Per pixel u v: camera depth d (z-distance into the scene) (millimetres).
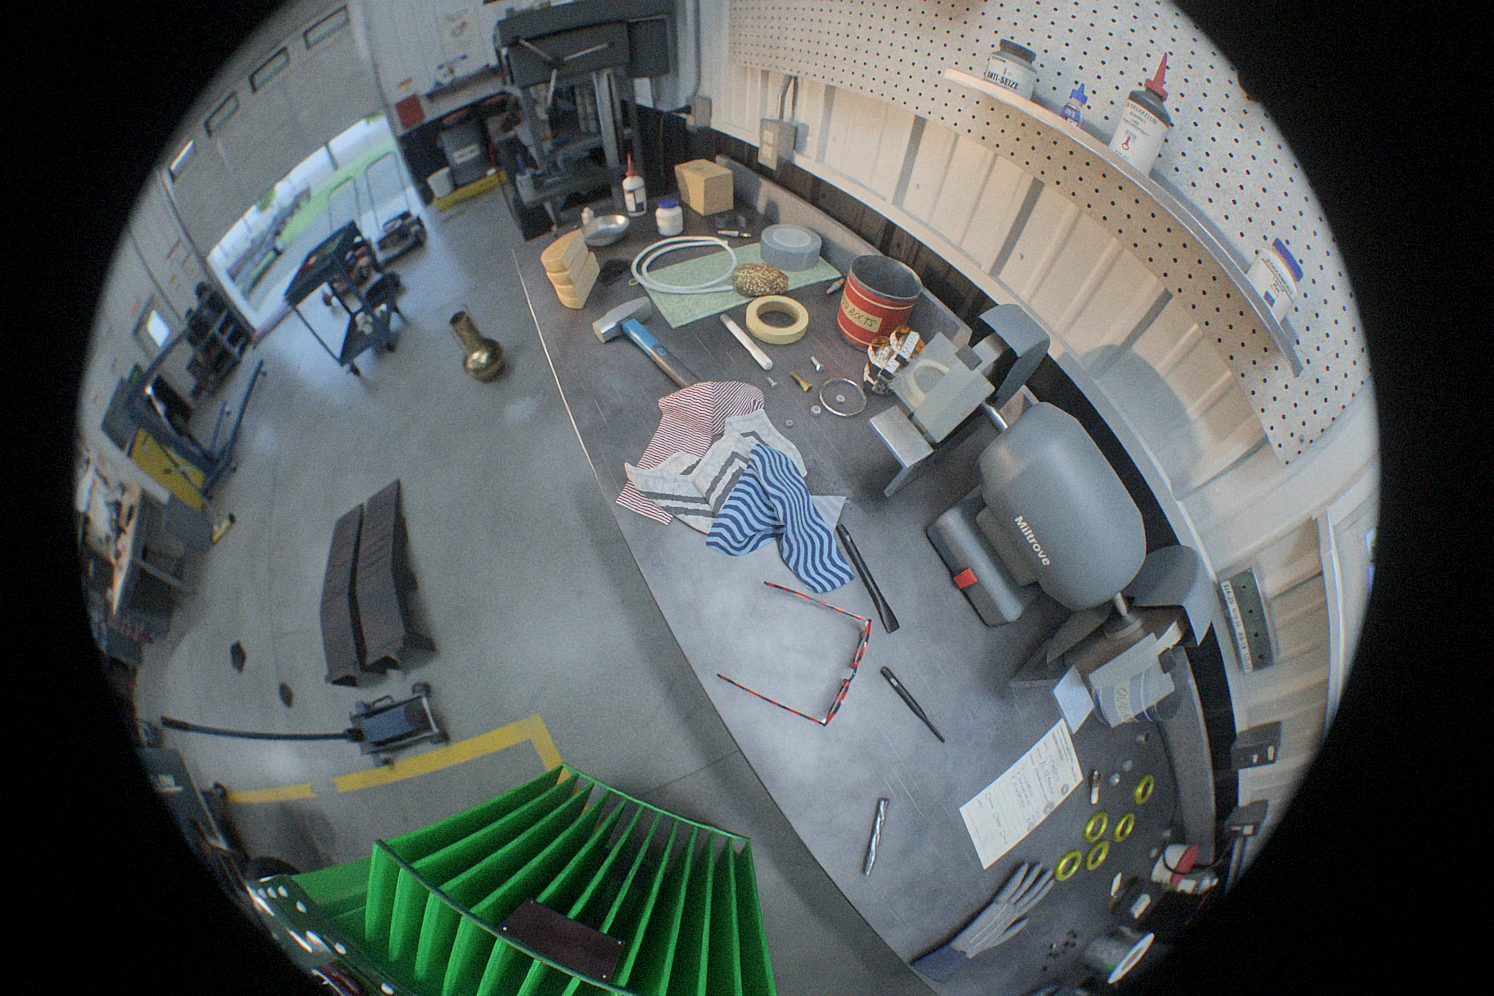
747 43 532
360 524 1434
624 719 1156
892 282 645
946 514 471
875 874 309
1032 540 345
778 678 440
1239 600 196
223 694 785
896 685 423
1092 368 398
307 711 963
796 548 491
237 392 2007
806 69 487
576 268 681
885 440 416
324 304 2268
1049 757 355
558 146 1225
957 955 190
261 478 1536
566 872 395
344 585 1152
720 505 508
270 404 1856
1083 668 298
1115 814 269
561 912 433
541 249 851
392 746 932
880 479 561
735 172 897
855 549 502
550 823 559
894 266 616
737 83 697
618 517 532
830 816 356
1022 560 400
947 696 419
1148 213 199
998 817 325
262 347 2306
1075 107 173
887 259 611
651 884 496
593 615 1317
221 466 1401
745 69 640
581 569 1392
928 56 299
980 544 447
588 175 1003
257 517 1402
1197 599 185
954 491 552
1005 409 571
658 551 512
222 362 2146
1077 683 283
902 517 534
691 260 793
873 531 525
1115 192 224
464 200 3072
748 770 1083
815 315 717
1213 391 225
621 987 166
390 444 1641
